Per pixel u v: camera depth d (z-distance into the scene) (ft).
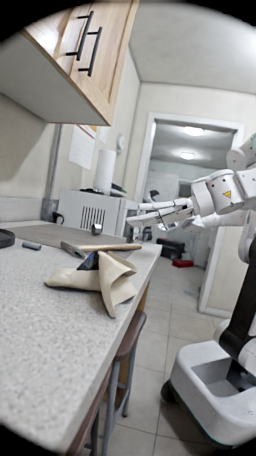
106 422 2.094
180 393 2.897
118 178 6.991
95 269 1.086
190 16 3.773
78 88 1.908
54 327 0.748
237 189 1.608
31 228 2.476
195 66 5.651
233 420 2.082
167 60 5.617
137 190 7.430
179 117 6.900
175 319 6.705
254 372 2.567
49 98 2.193
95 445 1.925
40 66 1.557
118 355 1.941
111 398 2.062
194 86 6.724
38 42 1.234
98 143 4.955
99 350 0.674
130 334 2.300
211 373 3.218
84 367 0.586
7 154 2.457
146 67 6.130
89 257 1.080
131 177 7.470
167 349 5.119
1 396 0.421
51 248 1.794
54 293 1.010
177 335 5.812
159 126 11.021
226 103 6.597
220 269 7.199
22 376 0.501
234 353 2.585
